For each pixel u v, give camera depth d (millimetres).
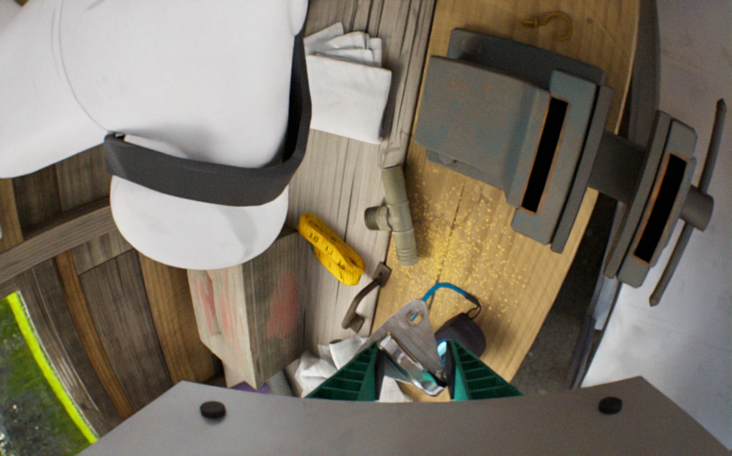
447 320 411
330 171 451
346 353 508
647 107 735
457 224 377
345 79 375
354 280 455
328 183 458
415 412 78
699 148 248
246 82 84
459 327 378
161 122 87
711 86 215
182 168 97
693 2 187
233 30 69
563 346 1236
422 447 63
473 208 362
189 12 61
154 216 116
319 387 128
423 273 420
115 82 67
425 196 388
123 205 112
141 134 92
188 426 65
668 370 319
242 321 488
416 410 78
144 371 701
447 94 264
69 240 431
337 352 498
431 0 312
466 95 255
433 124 280
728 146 222
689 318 293
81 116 72
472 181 353
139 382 692
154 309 679
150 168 96
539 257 336
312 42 394
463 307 403
